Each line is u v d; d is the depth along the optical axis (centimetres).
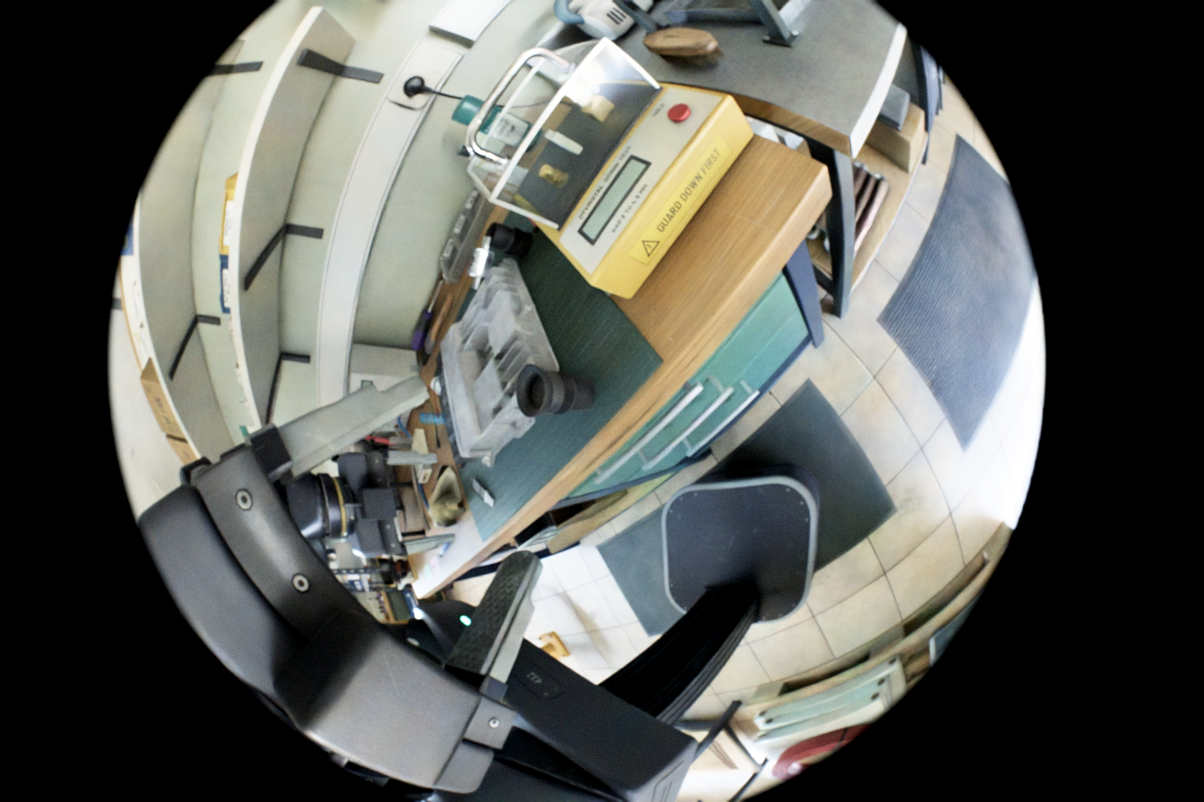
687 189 18.7
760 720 32.3
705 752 34.1
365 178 41.3
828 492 66.1
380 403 9.1
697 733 45.6
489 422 33.3
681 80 23.0
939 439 37.7
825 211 29.4
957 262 31.3
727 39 17.5
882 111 24.9
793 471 65.5
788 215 15.8
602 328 27.3
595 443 26.9
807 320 47.9
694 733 46.5
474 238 52.0
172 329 18.7
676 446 60.7
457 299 55.8
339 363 66.5
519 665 18.5
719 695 63.3
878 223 45.6
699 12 17.6
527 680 16.3
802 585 47.6
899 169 35.2
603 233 21.3
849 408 65.8
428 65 30.5
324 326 57.3
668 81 24.4
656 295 23.8
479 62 36.4
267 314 40.9
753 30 14.6
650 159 18.5
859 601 42.9
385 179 43.9
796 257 28.0
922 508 37.1
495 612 9.3
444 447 54.3
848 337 67.9
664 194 18.4
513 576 11.6
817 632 49.5
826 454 69.3
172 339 19.0
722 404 54.8
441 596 265.8
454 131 46.4
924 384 45.2
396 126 37.2
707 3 17.7
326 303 54.1
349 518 20.8
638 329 24.8
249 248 24.0
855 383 65.1
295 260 45.5
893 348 55.2
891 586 35.3
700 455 92.0
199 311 30.7
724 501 70.9
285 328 53.6
